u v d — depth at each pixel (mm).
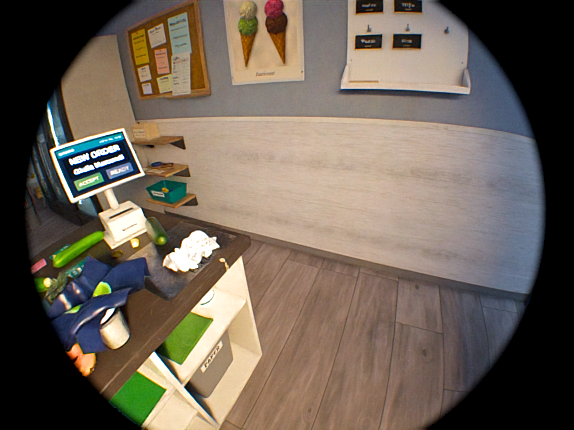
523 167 1040
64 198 2649
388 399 1008
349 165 1489
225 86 1590
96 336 351
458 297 1499
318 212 1772
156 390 577
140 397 552
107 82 1789
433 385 1028
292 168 1681
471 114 1065
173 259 628
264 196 1926
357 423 928
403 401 987
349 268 1842
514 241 1232
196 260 627
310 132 1493
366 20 1051
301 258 1976
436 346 1218
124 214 742
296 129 1523
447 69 1007
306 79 1345
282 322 1452
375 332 1346
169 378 561
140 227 793
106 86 1791
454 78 1012
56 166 587
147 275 596
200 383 867
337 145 1459
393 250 1651
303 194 1750
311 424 944
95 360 372
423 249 1543
